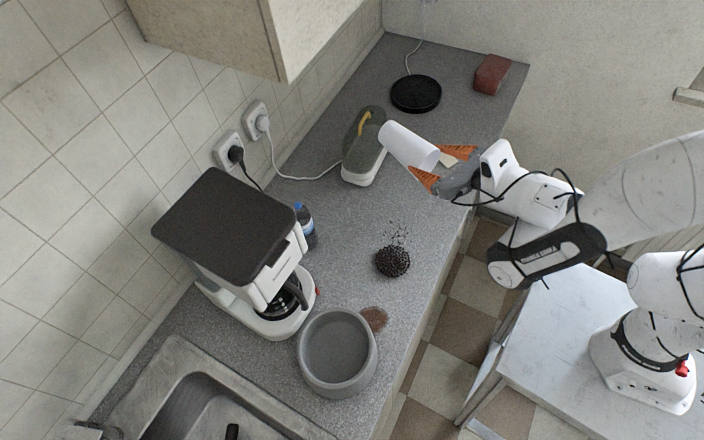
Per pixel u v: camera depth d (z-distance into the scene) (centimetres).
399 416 166.8
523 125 163.5
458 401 167.8
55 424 84.2
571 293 104.2
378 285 101.1
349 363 89.3
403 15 154.0
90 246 77.3
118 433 85.8
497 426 161.4
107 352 90.3
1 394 71.4
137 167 80.8
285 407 86.8
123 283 87.7
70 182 69.6
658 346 76.4
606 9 119.3
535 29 133.6
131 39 70.7
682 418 86.6
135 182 81.6
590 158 159.2
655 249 164.5
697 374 91.0
